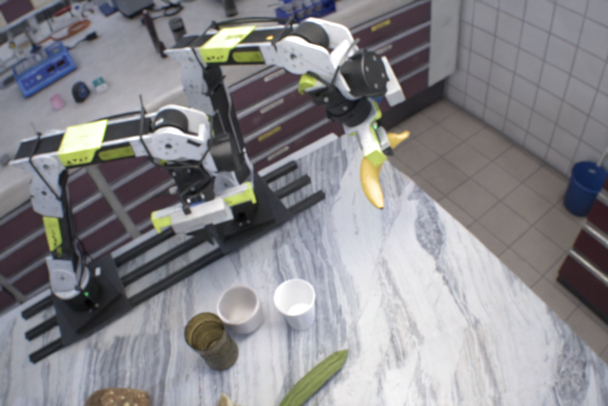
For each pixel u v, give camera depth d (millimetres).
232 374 857
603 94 1701
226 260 1040
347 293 941
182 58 724
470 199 2146
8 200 1351
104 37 1937
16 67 1720
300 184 1141
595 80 1701
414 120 2578
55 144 656
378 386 801
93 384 872
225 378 853
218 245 1072
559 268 1822
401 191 1100
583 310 1675
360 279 958
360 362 838
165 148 657
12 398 863
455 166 2300
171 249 1058
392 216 1054
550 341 795
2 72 1930
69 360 916
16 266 1534
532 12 1799
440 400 764
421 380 795
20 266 1546
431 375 798
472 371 789
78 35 2029
